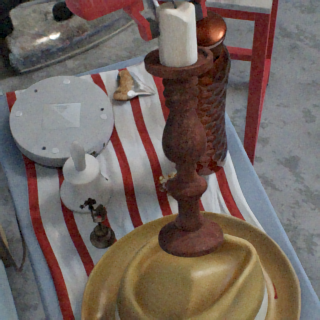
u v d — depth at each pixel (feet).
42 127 4.081
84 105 4.144
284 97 7.768
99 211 3.651
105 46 4.548
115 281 3.732
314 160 7.386
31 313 6.697
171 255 3.455
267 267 3.757
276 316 3.638
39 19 4.420
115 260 3.770
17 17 4.432
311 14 8.301
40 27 4.390
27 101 4.170
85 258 3.817
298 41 8.123
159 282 3.361
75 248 3.846
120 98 4.249
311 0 8.400
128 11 2.717
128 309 3.333
